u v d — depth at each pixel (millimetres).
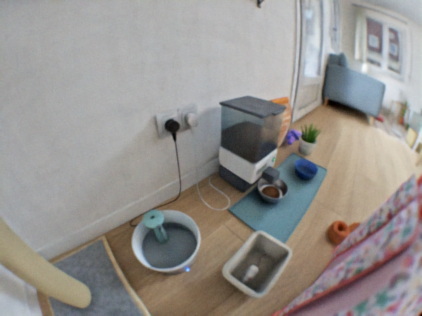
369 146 921
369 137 1061
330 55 1445
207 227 515
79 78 272
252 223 516
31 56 156
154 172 539
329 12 1177
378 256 81
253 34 566
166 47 383
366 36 1586
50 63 203
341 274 129
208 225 522
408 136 932
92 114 331
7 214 182
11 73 129
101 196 428
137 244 394
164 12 324
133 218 537
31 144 231
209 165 706
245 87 673
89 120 331
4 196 176
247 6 475
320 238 425
